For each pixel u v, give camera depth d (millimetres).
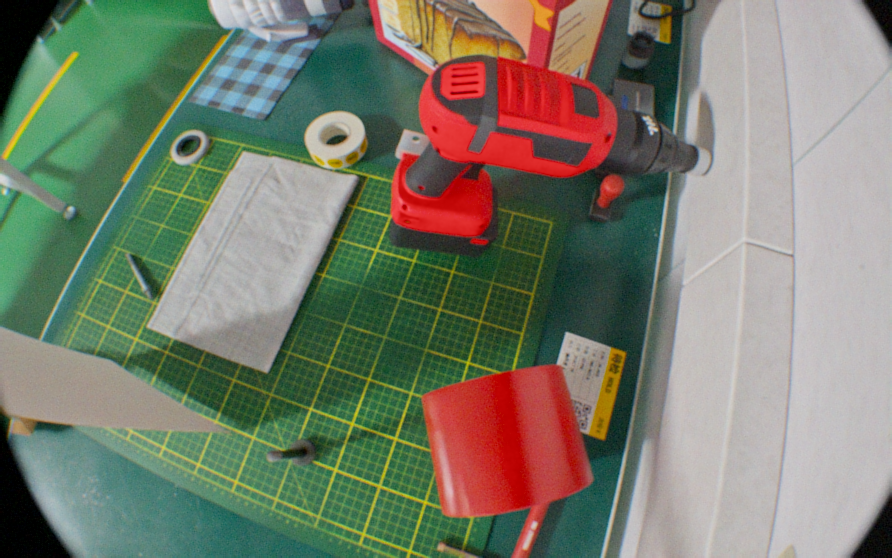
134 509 414
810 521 187
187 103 622
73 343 482
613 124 318
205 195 555
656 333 506
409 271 508
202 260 517
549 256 512
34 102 1682
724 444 233
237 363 472
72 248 1377
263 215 536
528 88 299
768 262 272
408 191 413
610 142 323
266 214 536
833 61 264
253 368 469
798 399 231
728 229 306
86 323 492
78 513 409
